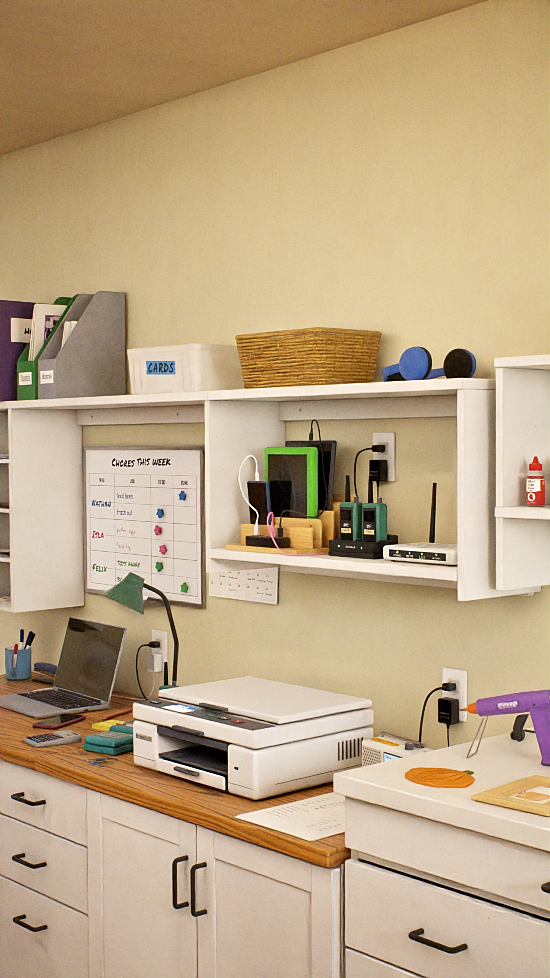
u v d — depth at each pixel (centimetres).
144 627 389.6
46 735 333.6
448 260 299.9
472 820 218.7
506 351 288.5
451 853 224.4
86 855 305.0
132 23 304.0
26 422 397.3
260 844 257.0
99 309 384.3
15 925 329.3
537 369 272.8
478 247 293.4
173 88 360.1
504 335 288.7
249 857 261.3
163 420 376.2
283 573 343.9
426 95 303.5
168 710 296.8
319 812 267.5
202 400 327.9
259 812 267.4
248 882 262.5
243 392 314.5
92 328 382.9
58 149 416.7
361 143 319.1
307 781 284.6
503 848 216.1
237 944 265.5
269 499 318.5
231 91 354.2
